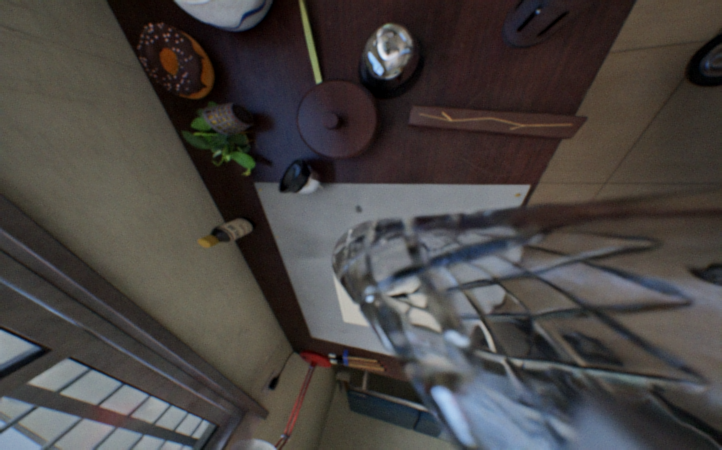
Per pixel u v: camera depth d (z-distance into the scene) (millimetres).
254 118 305
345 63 237
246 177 377
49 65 234
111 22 278
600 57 186
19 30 214
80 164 263
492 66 207
